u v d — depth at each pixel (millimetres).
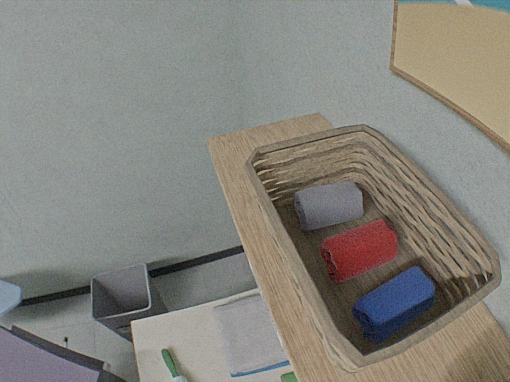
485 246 260
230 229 2108
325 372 285
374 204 458
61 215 1561
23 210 1430
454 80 276
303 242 417
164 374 833
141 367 847
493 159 271
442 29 262
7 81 992
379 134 415
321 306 237
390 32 371
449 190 357
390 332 274
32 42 950
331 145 442
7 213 1391
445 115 328
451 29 250
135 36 1146
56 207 1515
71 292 1974
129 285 1703
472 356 263
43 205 1471
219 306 927
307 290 251
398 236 408
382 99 449
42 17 904
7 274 1653
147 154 1541
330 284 364
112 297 1713
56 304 1943
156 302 1619
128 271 1633
